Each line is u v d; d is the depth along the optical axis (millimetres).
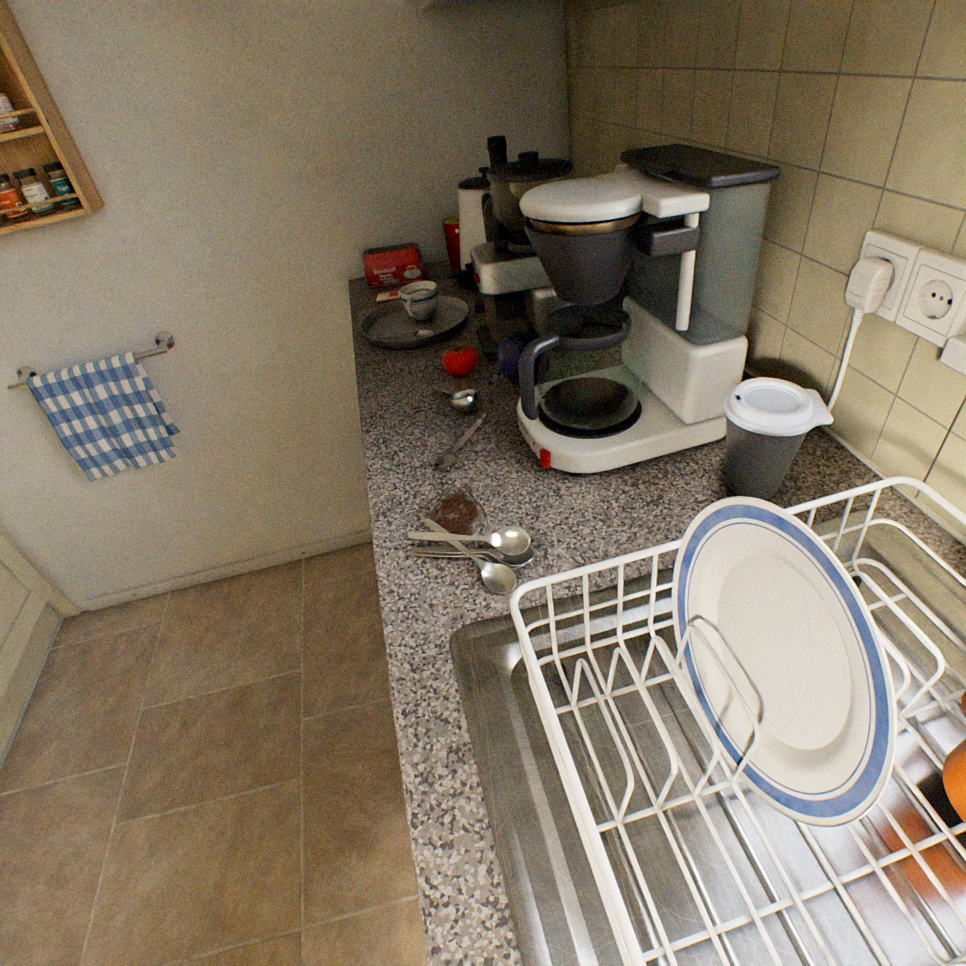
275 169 1193
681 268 554
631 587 551
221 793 1311
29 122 1016
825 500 449
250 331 1407
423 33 1102
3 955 1069
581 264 559
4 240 1130
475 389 887
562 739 323
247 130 1132
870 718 263
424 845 392
